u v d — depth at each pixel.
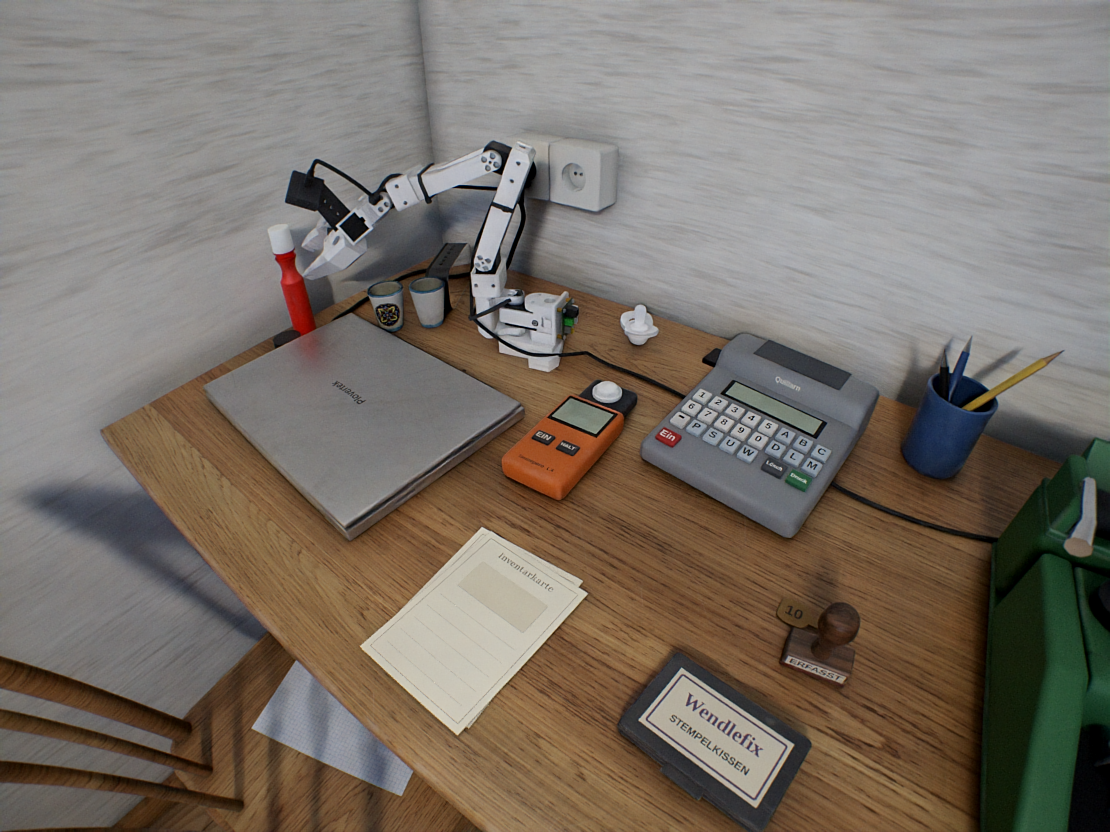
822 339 0.685
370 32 0.724
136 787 0.429
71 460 0.612
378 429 0.571
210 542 0.480
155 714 0.569
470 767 0.340
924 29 0.456
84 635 0.694
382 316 0.746
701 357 0.715
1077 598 0.331
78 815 0.780
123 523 0.694
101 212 0.549
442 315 0.773
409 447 0.549
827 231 0.612
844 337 0.666
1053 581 0.338
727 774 0.319
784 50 0.535
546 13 0.663
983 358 0.572
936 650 0.394
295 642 0.407
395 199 0.596
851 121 0.534
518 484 0.543
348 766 0.595
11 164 0.478
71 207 0.525
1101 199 0.443
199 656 0.874
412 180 0.585
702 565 0.467
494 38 0.726
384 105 0.796
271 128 0.671
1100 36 0.399
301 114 0.696
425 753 0.346
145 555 0.736
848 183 0.570
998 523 0.491
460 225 0.964
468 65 0.775
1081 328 0.499
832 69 0.518
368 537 0.491
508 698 0.378
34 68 0.468
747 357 0.598
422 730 0.358
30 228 0.505
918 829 0.301
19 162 0.482
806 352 0.708
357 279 0.890
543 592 0.446
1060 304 0.500
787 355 0.597
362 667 0.394
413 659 0.398
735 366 0.605
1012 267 0.511
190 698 0.884
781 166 0.604
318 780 0.581
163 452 0.575
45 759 0.708
